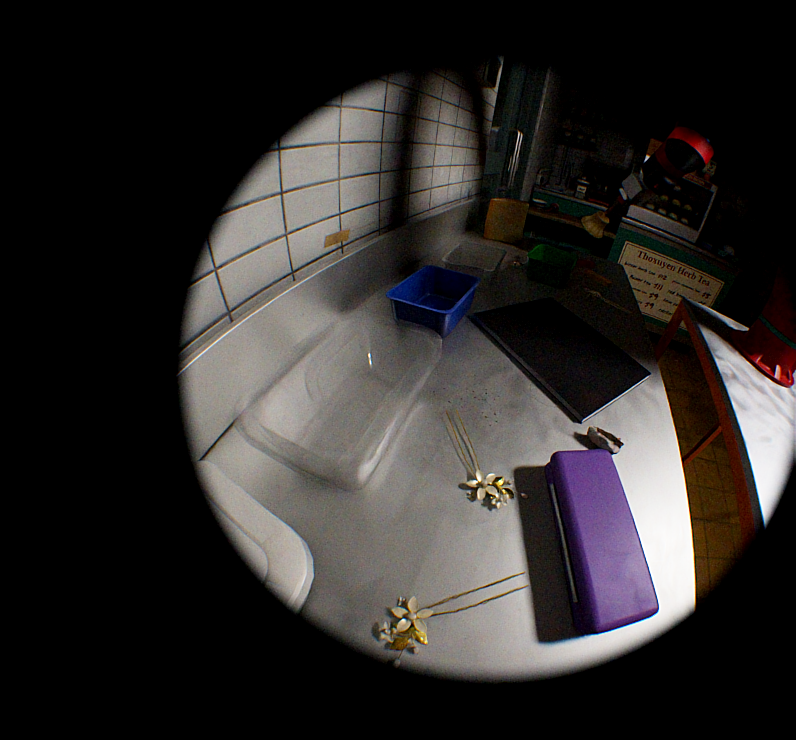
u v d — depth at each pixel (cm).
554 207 193.0
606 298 59.8
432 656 13.6
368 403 29.1
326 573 16.4
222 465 19.7
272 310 25.6
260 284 25.7
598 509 20.7
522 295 53.2
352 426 26.6
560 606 17.4
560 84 165.9
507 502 23.7
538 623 16.3
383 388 31.0
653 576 19.4
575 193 197.0
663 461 29.3
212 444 20.6
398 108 34.2
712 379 45.7
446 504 22.7
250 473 20.2
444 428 28.5
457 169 65.3
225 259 20.0
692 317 61.5
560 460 23.9
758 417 36.0
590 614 14.7
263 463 21.3
